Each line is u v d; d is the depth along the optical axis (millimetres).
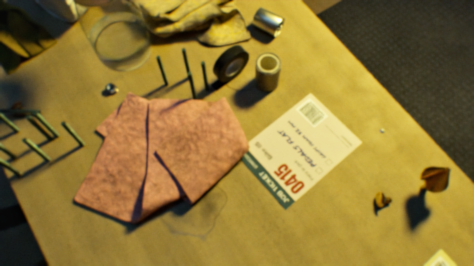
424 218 557
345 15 1956
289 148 597
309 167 585
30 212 558
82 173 581
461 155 1670
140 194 564
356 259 535
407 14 1961
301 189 572
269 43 673
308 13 698
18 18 655
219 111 589
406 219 556
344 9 1971
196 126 583
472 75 1824
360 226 552
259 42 674
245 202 565
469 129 1716
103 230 549
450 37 1906
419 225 553
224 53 596
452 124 1725
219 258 535
